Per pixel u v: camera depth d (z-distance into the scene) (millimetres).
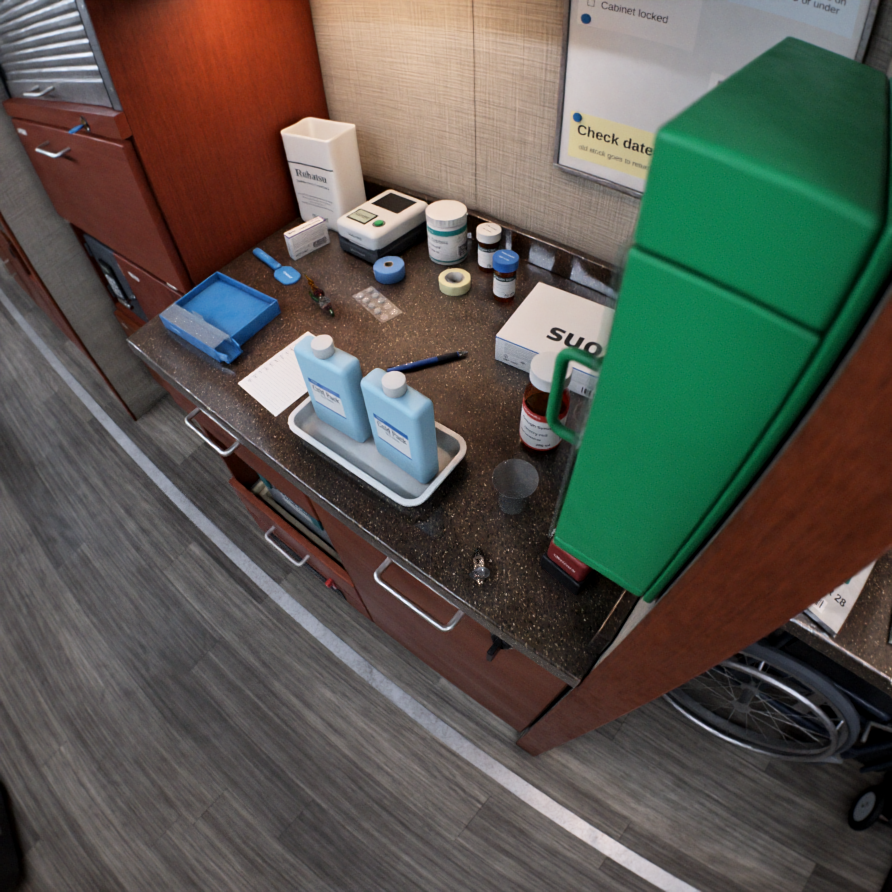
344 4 780
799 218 138
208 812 1195
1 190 1150
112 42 599
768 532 214
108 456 1902
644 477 277
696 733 1258
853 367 142
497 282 868
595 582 612
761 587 242
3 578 1606
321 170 944
